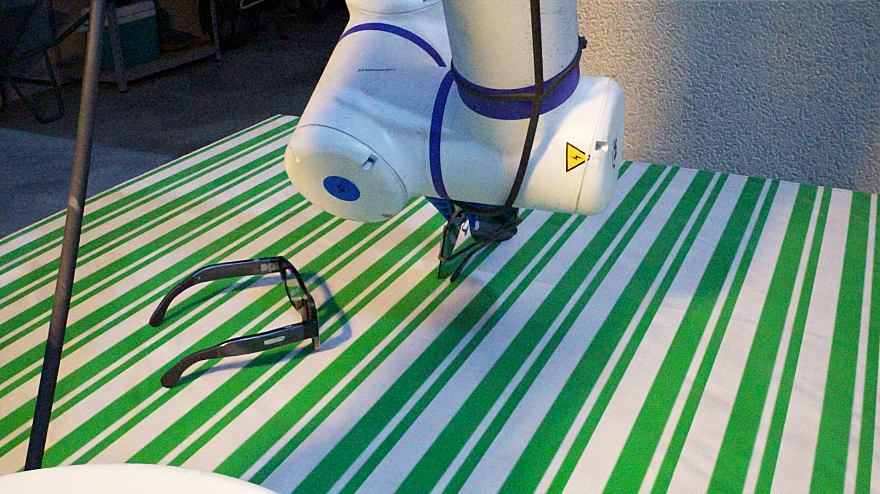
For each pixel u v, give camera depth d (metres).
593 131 0.585
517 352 0.815
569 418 0.721
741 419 0.717
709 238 1.044
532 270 0.972
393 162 0.631
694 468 0.662
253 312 0.891
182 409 0.739
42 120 4.282
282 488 0.646
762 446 0.684
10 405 0.744
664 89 1.653
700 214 1.111
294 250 1.027
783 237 1.044
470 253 0.953
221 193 1.199
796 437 0.694
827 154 1.571
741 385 0.762
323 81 0.666
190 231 1.081
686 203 1.146
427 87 0.630
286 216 1.122
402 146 0.631
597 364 0.795
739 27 1.550
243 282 0.953
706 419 0.717
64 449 0.690
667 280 0.945
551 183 0.605
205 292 0.933
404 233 1.069
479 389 0.760
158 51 5.112
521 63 0.544
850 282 0.936
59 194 3.412
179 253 1.023
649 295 0.915
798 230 1.062
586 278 0.952
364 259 1.003
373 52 0.662
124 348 0.830
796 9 1.495
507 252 1.015
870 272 0.957
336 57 0.677
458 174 0.627
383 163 0.626
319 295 0.923
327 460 0.675
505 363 0.798
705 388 0.758
